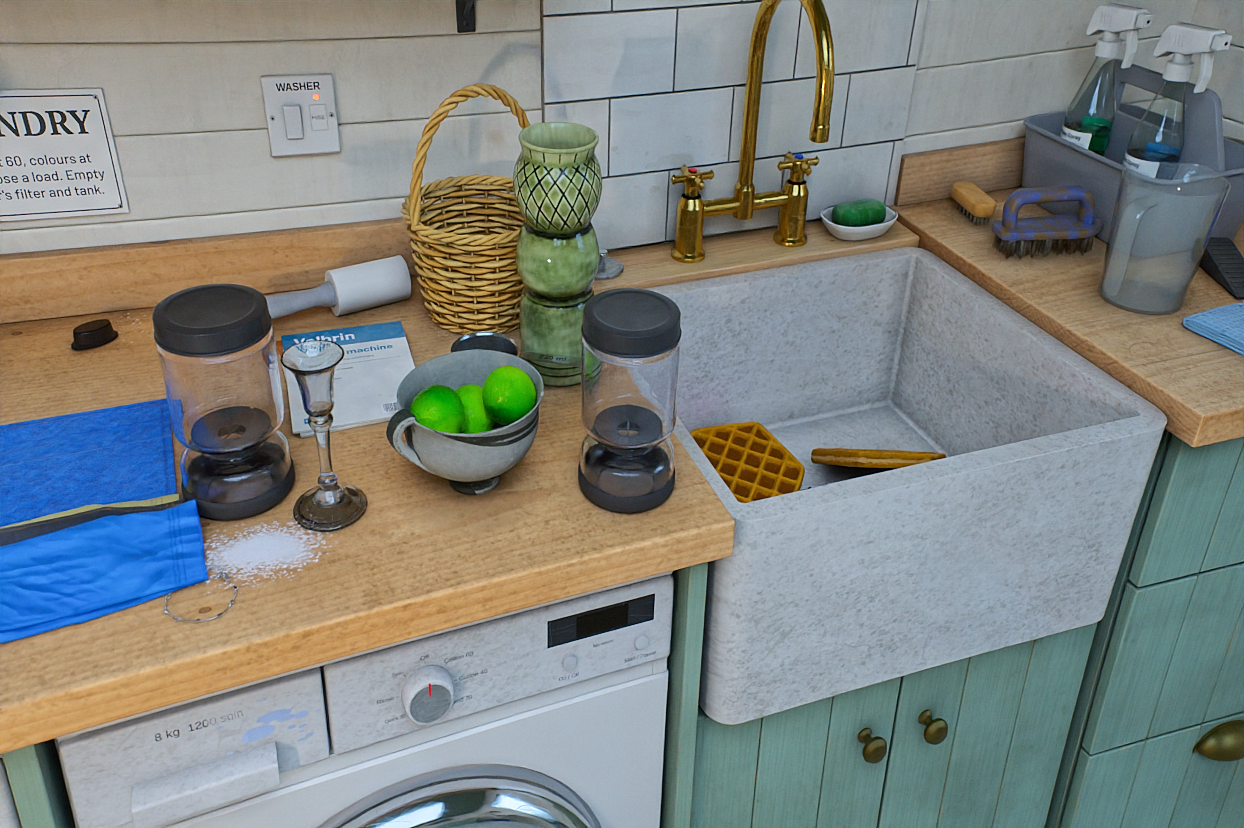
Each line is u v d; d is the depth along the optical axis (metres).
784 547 1.128
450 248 1.277
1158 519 1.375
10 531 0.988
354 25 1.343
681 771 1.242
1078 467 1.246
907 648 1.281
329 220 1.433
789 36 1.556
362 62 1.364
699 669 1.181
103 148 1.297
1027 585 1.311
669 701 1.234
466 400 1.065
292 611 0.934
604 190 1.548
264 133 1.357
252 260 1.395
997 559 1.268
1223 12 1.789
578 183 1.145
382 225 1.438
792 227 1.627
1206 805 1.720
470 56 1.410
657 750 1.246
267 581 0.965
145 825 0.979
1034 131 1.732
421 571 0.980
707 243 1.639
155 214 1.353
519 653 1.096
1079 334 1.405
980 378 1.545
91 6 1.240
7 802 0.949
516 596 0.992
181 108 1.313
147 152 1.320
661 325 0.988
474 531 1.029
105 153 1.300
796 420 1.703
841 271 1.614
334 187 1.416
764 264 1.591
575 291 1.206
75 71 1.261
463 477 1.022
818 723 1.339
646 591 1.127
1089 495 1.276
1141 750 1.592
